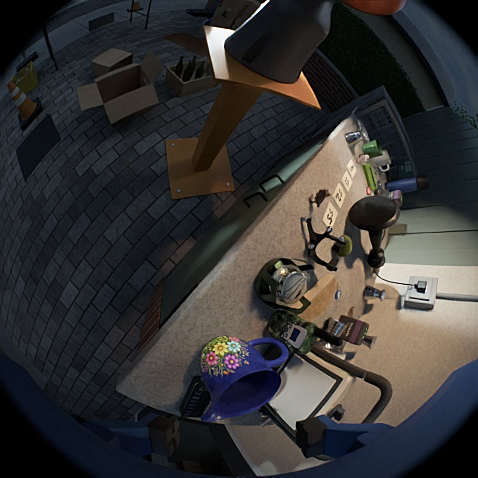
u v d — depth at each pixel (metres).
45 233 0.521
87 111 0.614
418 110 0.962
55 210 0.567
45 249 0.516
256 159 1.239
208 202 1.058
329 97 1.750
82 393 0.417
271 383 0.171
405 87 0.864
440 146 0.540
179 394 0.201
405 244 0.533
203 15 0.956
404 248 0.527
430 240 0.420
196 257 0.628
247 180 1.196
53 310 0.496
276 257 0.307
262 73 0.267
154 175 0.902
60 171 0.570
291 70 0.263
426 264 0.386
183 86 0.848
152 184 0.895
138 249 0.848
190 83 0.860
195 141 1.011
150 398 0.173
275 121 1.366
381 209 0.346
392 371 0.244
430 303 0.269
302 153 0.769
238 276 0.271
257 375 0.204
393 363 0.262
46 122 0.409
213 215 1.070
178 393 0.201
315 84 1.702
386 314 0.412
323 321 0.374
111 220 0.775
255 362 0.169
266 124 1.313
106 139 0.729
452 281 0.243
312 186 0.364
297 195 0.339
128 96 0.586
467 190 0.281
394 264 0.520
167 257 0.927
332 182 0.406
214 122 0.549
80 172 0.656
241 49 0.218
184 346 0.221
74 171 0.631
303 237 0.341
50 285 0.515
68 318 0.555
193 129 1.015
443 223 0.384
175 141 0.948
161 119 0.904
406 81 0.789
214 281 0.253
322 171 0.388
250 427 0.346
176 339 0.217
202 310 0.240
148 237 0.882
